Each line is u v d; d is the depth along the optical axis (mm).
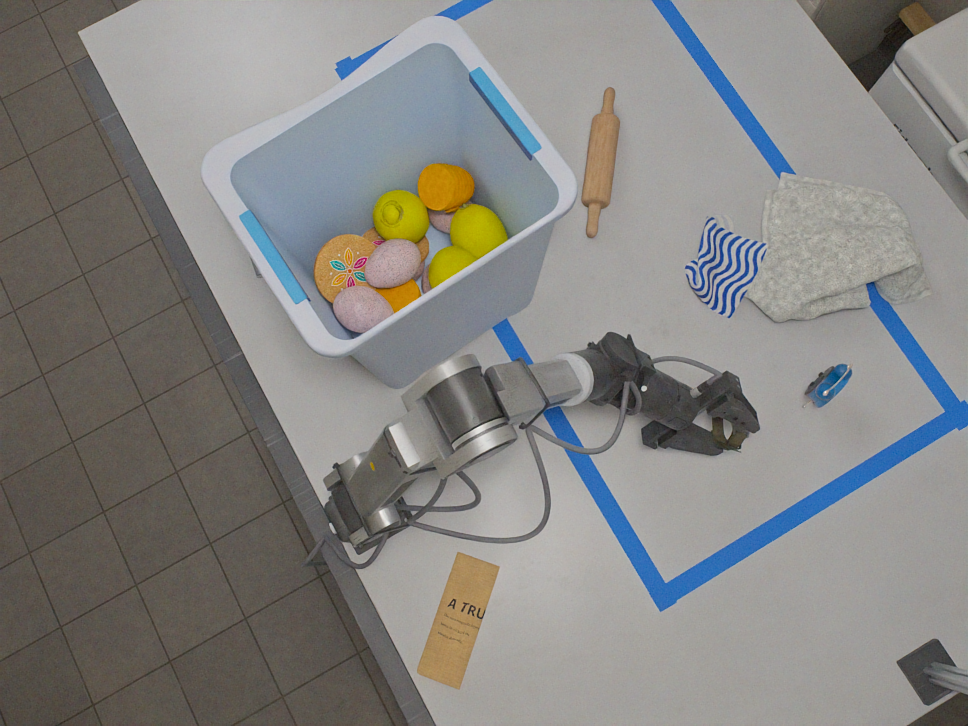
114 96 1273
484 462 1121
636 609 1069
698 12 1264
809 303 1132
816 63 1236
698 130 1219
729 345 1143
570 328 1158
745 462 1106
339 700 1885
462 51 884
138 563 1974
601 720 1041
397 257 1027
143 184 1240
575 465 1114
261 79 1269
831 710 1032
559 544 1092
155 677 1913
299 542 1970
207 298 1194
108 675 1918
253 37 1286
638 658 1056
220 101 1263
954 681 958
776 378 1130
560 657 1060
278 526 1980
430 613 1079
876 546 1075
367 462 859
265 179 919
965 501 1083
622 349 939
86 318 2121
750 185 1196
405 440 773
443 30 891
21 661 1934
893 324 1141
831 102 1221
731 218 1181
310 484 1127
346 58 1271
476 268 831
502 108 865
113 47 1293
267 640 1922
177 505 2002
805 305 1128
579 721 1041
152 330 2107
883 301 1149
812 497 1092
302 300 826
